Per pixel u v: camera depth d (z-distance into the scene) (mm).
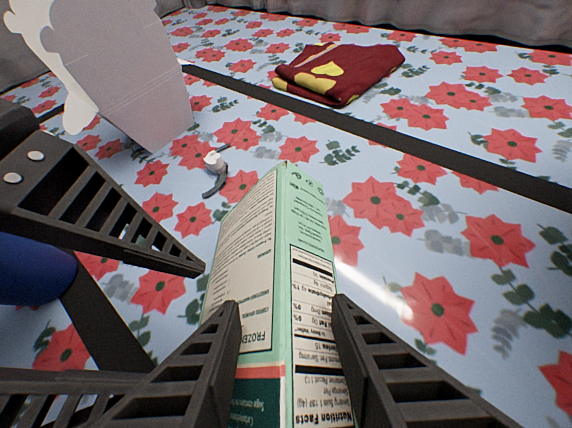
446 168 277
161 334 215
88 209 85
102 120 448
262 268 101
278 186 126
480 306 194
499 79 357
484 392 164
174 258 99
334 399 77
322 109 374
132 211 99
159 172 342
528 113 309
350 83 361
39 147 83
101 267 264
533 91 332
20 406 72
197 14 742
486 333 183
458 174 270
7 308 251
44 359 216
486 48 410
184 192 312
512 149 280
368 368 55
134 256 93
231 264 128
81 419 69
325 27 553
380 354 59
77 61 232
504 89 342
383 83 392
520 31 399
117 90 275
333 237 246
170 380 60
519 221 229
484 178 262
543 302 189
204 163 324
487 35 467
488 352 176
